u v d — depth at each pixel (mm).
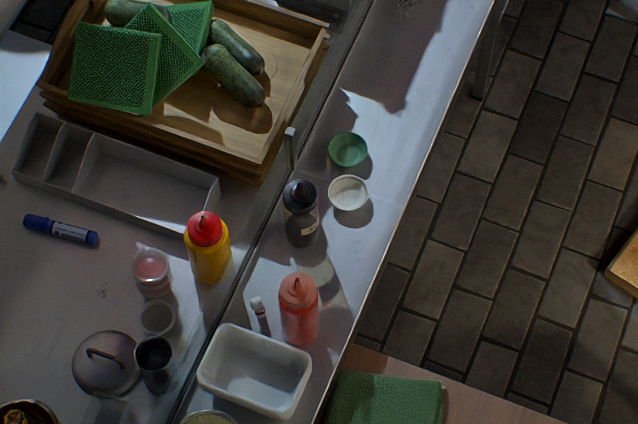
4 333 2362
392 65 2609
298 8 2668
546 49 3639
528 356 3238
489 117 3542
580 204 3423
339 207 2454
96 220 2462
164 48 2407
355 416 2350
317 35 2526
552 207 3419
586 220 3402
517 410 2374
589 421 3162
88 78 2412
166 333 2360
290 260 2422
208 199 2412
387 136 2537
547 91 3576
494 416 2369
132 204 2472
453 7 2670
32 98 2582
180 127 2456
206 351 2248
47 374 2327
